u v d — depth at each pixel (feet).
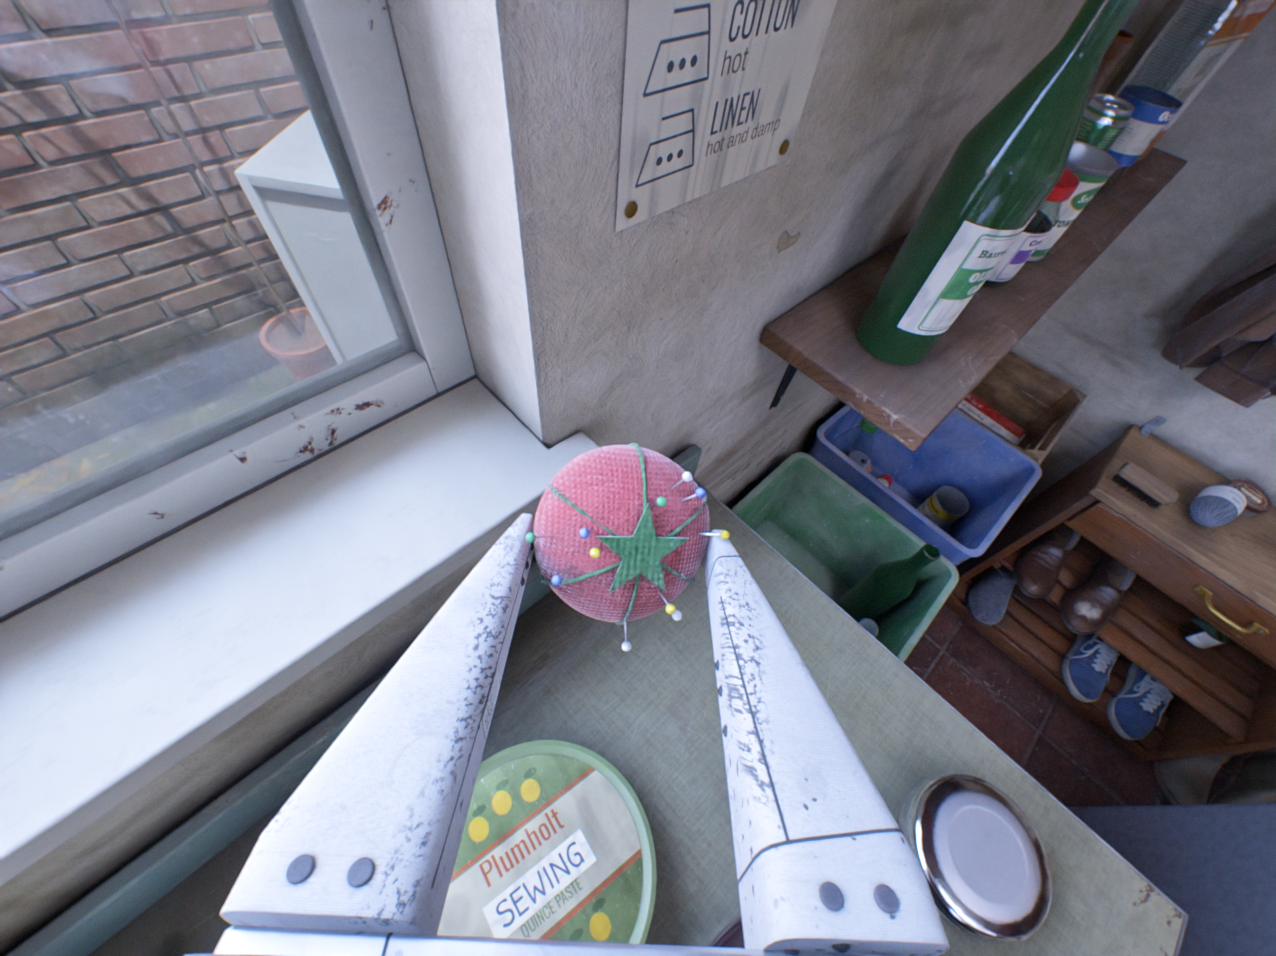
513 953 0.298
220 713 0.869
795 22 0.881
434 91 0.767
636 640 1.652
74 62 3.549
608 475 0.545
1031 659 4.662
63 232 4.066
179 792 1.106
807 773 0.368
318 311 4.768
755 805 0.357
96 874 1.089
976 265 1.327
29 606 0.934
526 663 1.579
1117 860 1.436
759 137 1.020
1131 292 3.481
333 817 0.316
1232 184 2.911
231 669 0.901
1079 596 4.075
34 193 3.816
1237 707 3.811
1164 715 4.422
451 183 0.884
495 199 0.807
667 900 1.292
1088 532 3.642
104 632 0.914
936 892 1.230
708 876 1.327
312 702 1.251
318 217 4.013
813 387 2.782
